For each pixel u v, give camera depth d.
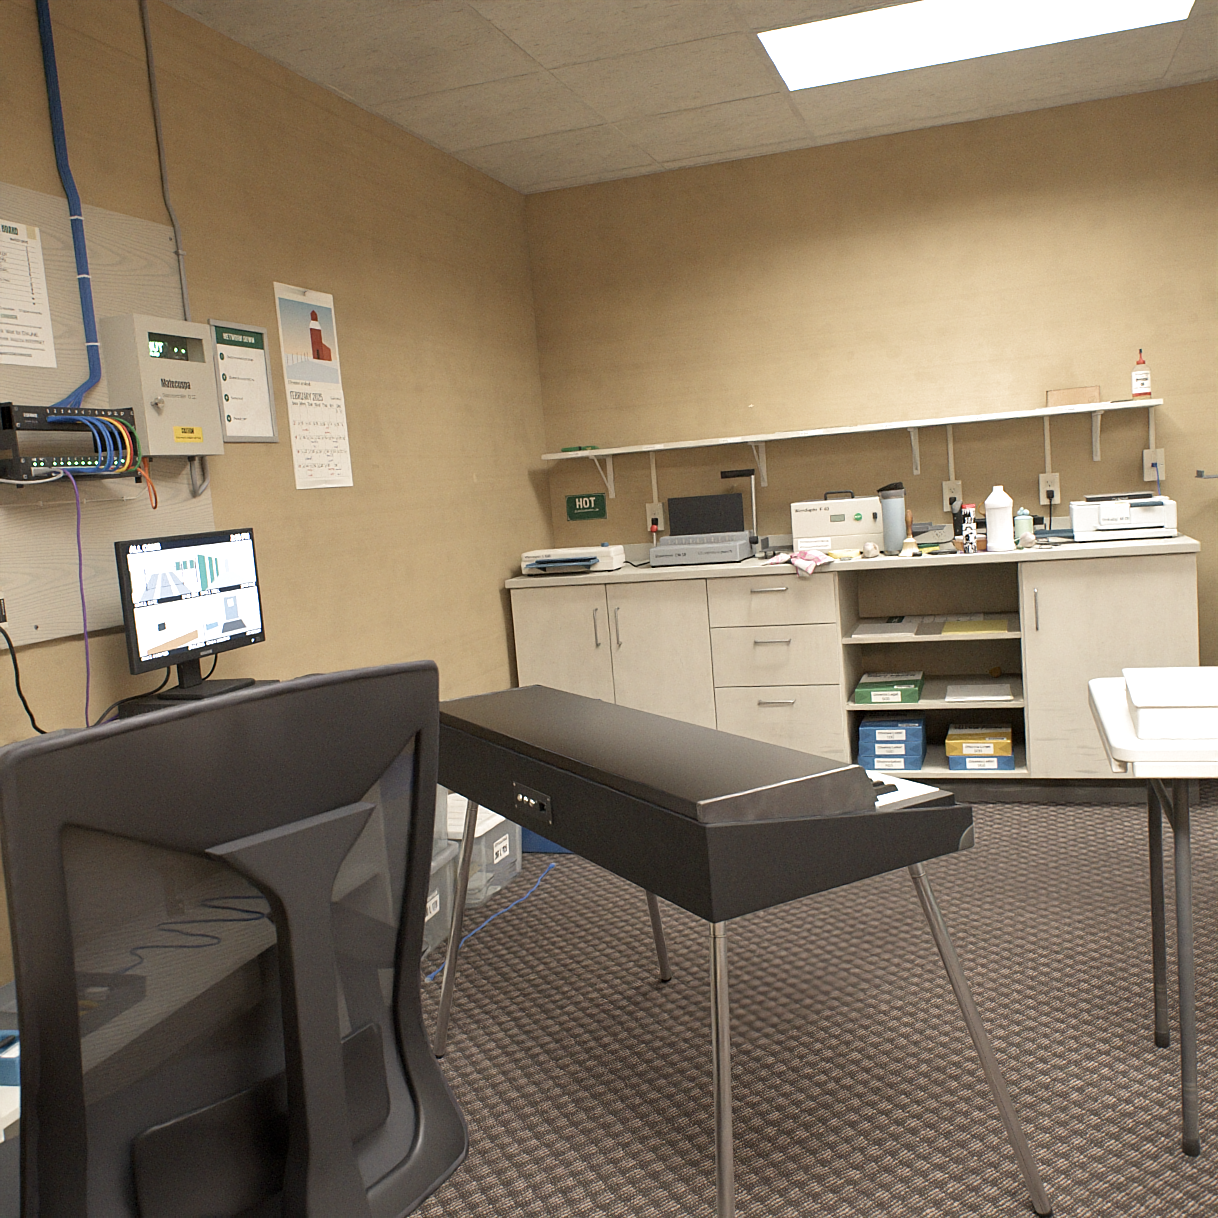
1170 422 4.347
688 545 4.538
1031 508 4.532
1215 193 4.209
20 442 2.342
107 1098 1.054
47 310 2.422
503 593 4.606
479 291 4.514
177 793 1.001
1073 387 4.433
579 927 3.317
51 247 2.442
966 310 4.514
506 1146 2.244
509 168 4.577
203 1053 1.098
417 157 4.071
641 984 2.911
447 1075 2.536
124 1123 1.070
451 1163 1.314
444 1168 1.302
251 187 3.146
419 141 4.091
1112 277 4.345
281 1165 1.153
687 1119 2.286
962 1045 2.484
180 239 2.810
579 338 4.999
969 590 4.626
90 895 0.991
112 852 0.993
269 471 3.168
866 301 4.622
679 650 4.390
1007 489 4.550
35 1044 0.990
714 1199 2.028
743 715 4.346
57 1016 0.991
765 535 4.862
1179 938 2.004
